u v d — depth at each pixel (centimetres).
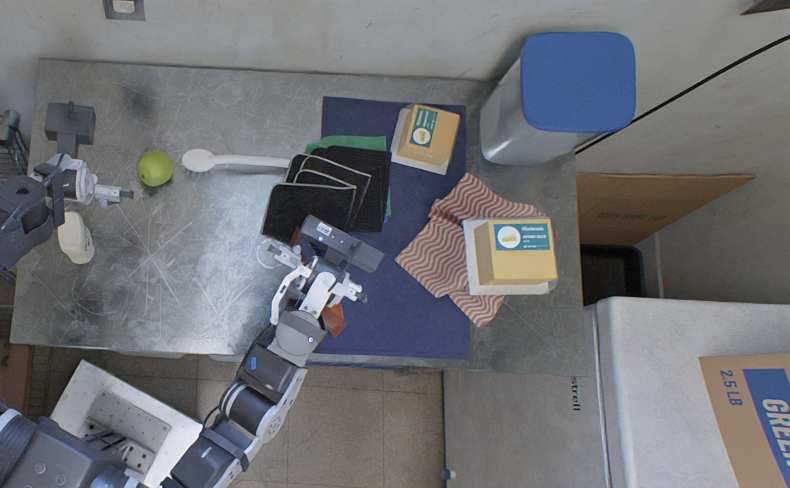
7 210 81.0
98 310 118.5
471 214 121.6
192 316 118.3
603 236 204.4
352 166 121.1
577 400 130.6
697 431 117.0
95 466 79.3
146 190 122.9
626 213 190.5
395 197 122.5
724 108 141.5
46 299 118.8
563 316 118.6
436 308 118.6
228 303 118.8
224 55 126.2
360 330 117.7
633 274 206.5
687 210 188.0
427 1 107.3
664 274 199.1
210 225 121.6
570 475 132.1
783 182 169.6
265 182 123.3
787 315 120.9
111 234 121.2
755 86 133.9
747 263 174.9
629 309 120.9
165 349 117.1
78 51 127.9
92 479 80.2
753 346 119.8
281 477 197.9
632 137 154.0
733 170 172.7
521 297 119.2
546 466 140.6
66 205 91.8
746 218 176.3
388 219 121.7
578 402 130.4
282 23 115.0
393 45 120.1
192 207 122.3
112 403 154.4
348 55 124.1
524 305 118.9
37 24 119.7
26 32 122.5
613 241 207.3
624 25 113.0
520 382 152.7
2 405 86.4
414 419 201.4
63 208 89.3
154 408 155.2
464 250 116.3
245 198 122.6
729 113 143.6
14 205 81.7
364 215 119.0
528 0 106.5
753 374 110.7
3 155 185.2
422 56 123.3
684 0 108.0
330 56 124.7
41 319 118.1
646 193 180.0
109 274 119.7
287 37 119.2
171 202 122.4
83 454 79.2
